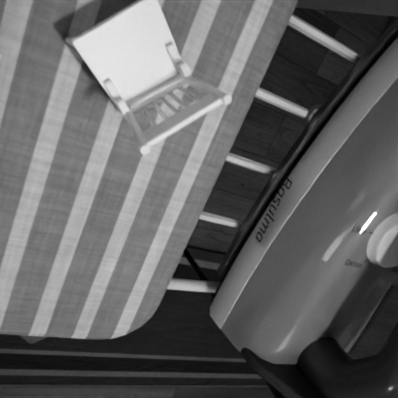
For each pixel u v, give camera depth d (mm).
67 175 240
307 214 277
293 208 286
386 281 290
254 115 1264
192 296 1517
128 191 259
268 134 1314
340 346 294
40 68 209
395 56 270
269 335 286
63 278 271
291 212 286
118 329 309
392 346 239
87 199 251
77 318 291
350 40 1262
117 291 292
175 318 1538
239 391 1914
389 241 258
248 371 1856
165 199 271
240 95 256
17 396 1447
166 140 252
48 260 261
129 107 193
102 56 184
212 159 270
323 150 282
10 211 238
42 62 208
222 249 1470
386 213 256
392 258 268
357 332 307
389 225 255
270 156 1357
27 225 245
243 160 301
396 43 274
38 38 203
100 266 277
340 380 262
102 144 239
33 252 255
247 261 305
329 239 266
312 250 271
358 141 267
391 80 265
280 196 285
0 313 267
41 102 217
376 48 281
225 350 1729
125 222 268
